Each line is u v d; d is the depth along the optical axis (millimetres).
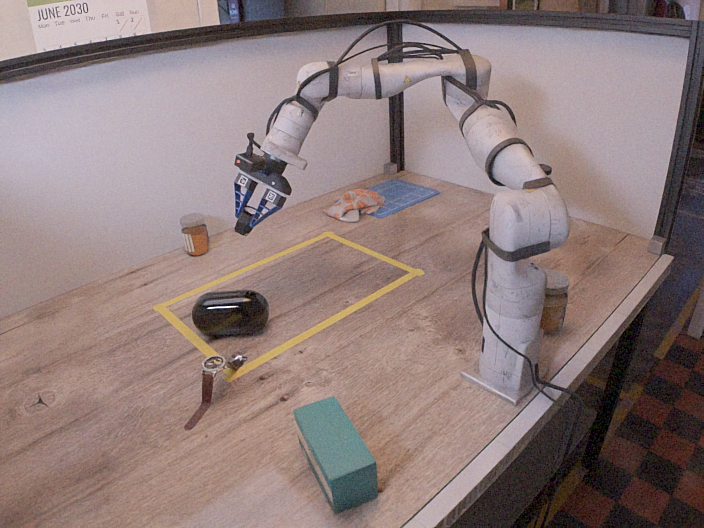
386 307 1055
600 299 1031
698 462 1596
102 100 1095
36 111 999
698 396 1888
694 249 3036
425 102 1679
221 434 757
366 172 1795
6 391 851
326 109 1573
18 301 1101
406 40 1634
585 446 1737
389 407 794
